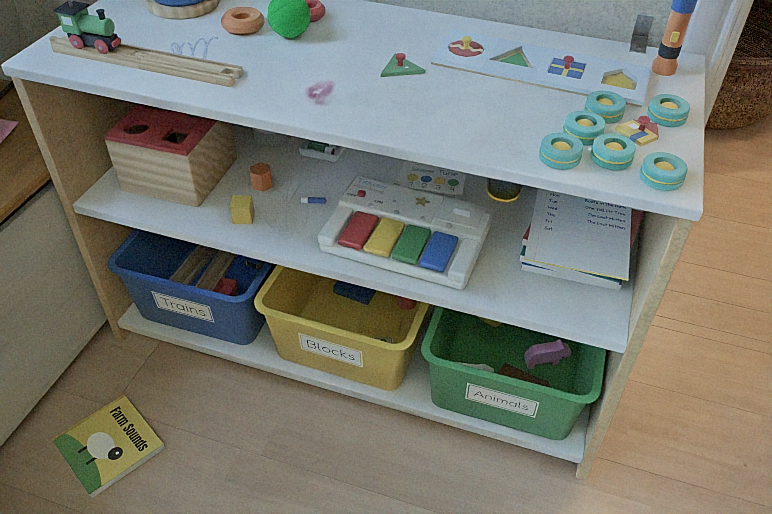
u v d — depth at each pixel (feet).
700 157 2.814
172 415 4.254
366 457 4.070
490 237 3.716
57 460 4.023
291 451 4.090
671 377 4.525
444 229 3.558
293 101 3.068
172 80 3.180
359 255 3.518
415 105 3.061
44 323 4.077
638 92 3.110
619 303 3.385
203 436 4.153
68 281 4.195
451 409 4.046
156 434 4.157
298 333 4.028
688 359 4.634
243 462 4.034
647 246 3.317
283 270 4.208
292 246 3.638
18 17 4.855
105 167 4.056
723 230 5.586
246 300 4.010
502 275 3.510
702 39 3.434
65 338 4.292
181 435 4.155
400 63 3.259
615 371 3.375
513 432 3.983
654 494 3.933
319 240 3.542
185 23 3.596
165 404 4.310
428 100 3.093
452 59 3.301
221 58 3.336
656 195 2.630
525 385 3.603
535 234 3.444
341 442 4.139
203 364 4.536
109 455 3.988
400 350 3.761
